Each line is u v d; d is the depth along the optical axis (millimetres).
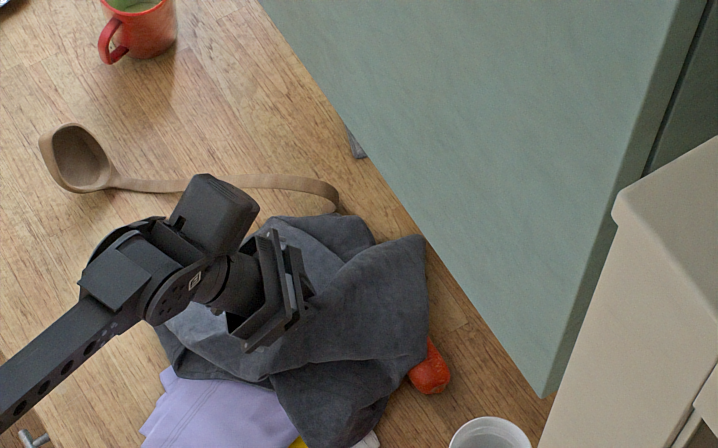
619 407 696
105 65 1783
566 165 796
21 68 1780
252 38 1801
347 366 1598
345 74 1060
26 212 1703
